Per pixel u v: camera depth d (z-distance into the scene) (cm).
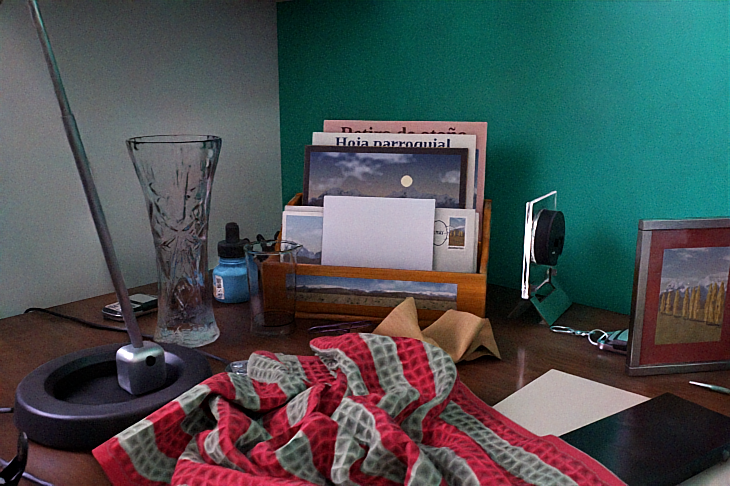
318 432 42.0
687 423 50.2
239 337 71.1
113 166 95.9
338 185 84.5
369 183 83.8
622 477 43.5
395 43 97.0
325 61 106.8
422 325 73.7
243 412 51.9
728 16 68.4
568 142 82.0
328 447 42.5
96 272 96.5
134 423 50.0
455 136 82.3
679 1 71.2
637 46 74.8
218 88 106.5
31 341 70.1
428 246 75.6
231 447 41.7
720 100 70.1
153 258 102.8
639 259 59.1
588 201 81.6
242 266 82.1
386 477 42.2
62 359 59.2
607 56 77.2
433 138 82.8
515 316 76.3
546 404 55.8
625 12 75.0
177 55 100.5
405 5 94.7
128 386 56.4
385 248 76.5
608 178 79.5
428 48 93.3
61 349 68.0
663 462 45.1
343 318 75.4
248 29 108.9
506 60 85.7
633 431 49.1
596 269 82.4
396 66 97.6
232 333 72.2
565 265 85.0
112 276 54.5
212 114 106.4
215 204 109.4
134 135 97.5
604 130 78.8
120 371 56.8
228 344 69.2
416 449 40.1
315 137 85.7
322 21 105.8
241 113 110.4
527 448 46.9
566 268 85.0
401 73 97.2
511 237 89.6
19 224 87.8
